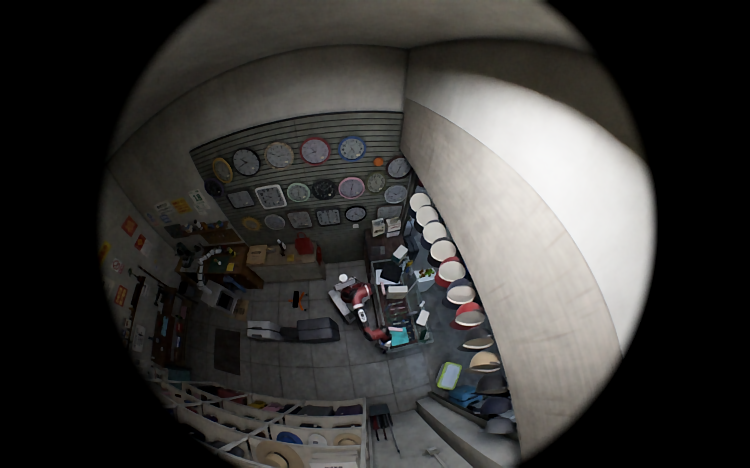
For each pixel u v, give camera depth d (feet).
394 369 6.739
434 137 3.243
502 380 1.600
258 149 4.449
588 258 0.693
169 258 6.109
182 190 4.406
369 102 4.347
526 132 1.222
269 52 2.191
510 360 1.435
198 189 4.747
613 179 0.405
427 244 4.260
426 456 1.590
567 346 0.694
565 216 0.955
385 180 6.345
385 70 3.618
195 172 4.186
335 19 1.155
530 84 0.909
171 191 4.136
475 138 2.089
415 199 4.686
